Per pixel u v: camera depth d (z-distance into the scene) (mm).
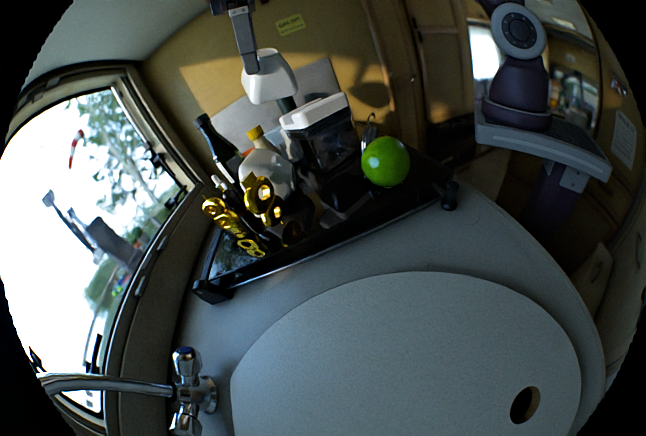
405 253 190
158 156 339
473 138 1123
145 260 217
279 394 106
